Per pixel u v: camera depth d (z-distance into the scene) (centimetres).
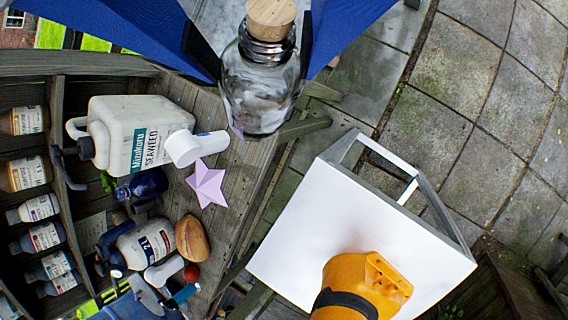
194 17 60.9
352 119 121.5
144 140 40.3
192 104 54.3
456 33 89.3
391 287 35.7
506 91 82.6
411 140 110.7
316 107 128.4
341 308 30.5
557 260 69.4
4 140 30.0
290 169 141.5
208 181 53.1
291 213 47.7
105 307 107.1
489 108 89.1
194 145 39.4
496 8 74.3
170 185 63.4
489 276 81.4
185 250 54.8
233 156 51.6
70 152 28.5
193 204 60.4
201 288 68.8
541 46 65.1
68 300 52.3
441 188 107.2
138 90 63.6
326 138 129.2
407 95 107.6
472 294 85.9
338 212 43.4
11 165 29.2
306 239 47.3
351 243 43.4
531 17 63.9
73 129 32.6
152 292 97.7
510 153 86.5
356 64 115.1
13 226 36.2
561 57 58.6
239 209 53.7
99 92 57.2
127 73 48.0
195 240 54.8
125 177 67.4
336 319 28.2
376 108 115.2
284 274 51.6
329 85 123.2
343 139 71.0
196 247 54.6
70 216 44.9
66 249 53.2
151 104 47.4
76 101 50.5
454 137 100.4
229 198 54.4
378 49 108.8
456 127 99.2
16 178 29.9
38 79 35.4
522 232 85.2
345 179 41.8
